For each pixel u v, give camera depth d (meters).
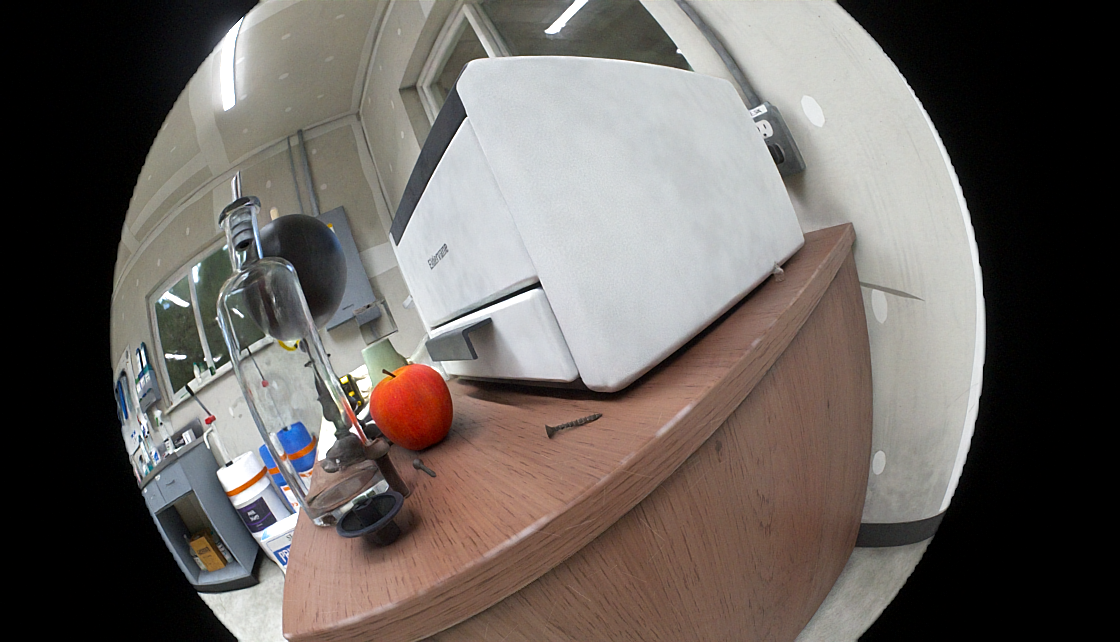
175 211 1.445
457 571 0.118
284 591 0.111
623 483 0.154
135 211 0.737
